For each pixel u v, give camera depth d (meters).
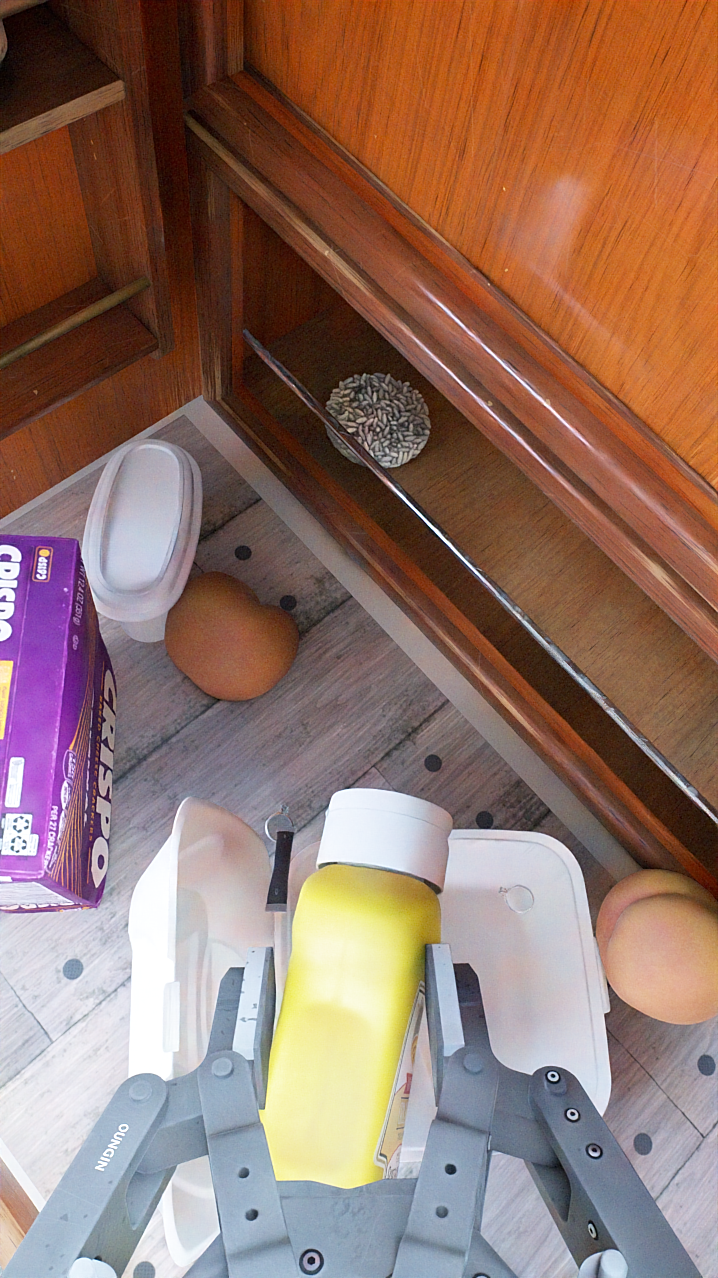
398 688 0.624
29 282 0.480
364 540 0.611
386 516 0.661
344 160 0.405
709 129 0.268
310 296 0.695
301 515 0.667
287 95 0.413
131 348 0.494
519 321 0.381
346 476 0.670
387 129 0.376
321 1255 0.160
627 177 0.301
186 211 0.523
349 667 0.625
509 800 0.604
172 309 0.586
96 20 0.341
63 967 0.529
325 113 0.400
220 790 0.581
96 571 0.517
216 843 0.430
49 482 0.640
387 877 0.250
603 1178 0.172
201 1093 0.192
